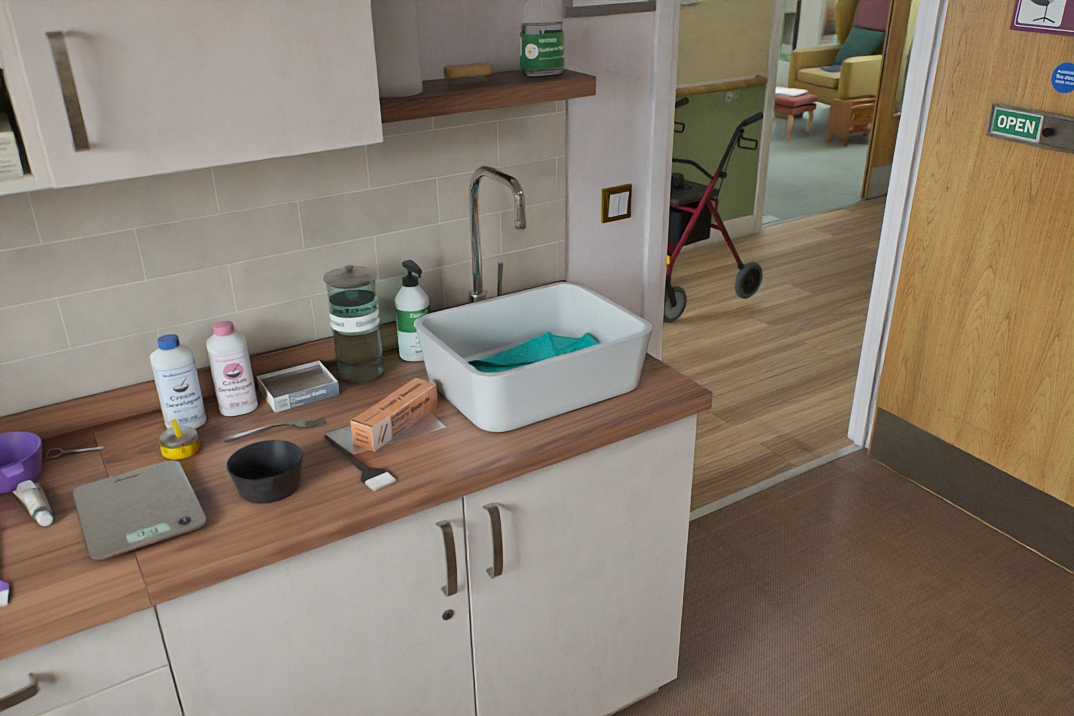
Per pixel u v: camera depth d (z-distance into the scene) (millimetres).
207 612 1415
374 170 1828
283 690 1555
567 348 1932
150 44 1268
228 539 1404
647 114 2147
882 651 2397
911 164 2819
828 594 2595
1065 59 2309
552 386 1681
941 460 2947
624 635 2012
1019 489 2729
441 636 1709
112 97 1268
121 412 1732
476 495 1619
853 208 5820
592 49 2000
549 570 1798
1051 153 2398
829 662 2364
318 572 1499
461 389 1691
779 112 7457
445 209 1948
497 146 1956
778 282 4710
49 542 1402
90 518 1426
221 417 1739
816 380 3748
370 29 1423
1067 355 2498
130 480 1520
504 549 1709
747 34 4804
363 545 1527
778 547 2785
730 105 4930
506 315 1931
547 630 1865
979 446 2813
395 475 1557
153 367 1638
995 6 2428
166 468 1551
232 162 1389
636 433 1736
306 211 1786
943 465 2946
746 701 2252
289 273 1816
